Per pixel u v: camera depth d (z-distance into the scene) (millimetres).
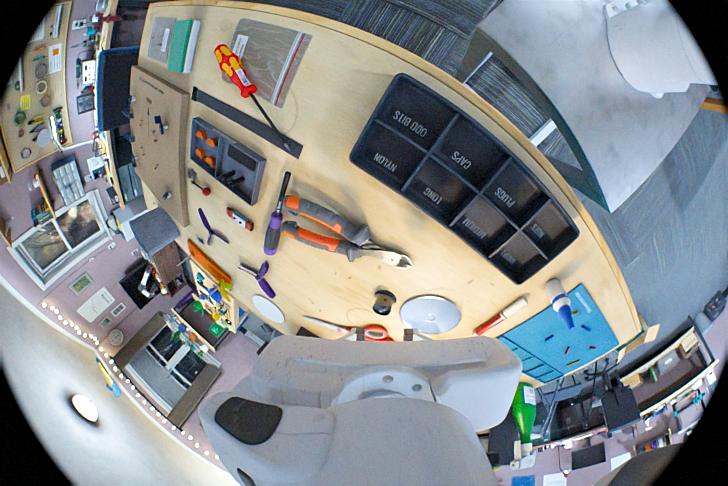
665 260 538
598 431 850
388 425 51
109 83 333
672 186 373
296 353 140
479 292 268
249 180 296
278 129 239
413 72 164
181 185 357
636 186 176
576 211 167
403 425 51
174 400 1805
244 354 2995
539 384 347
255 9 154
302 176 265
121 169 1001
